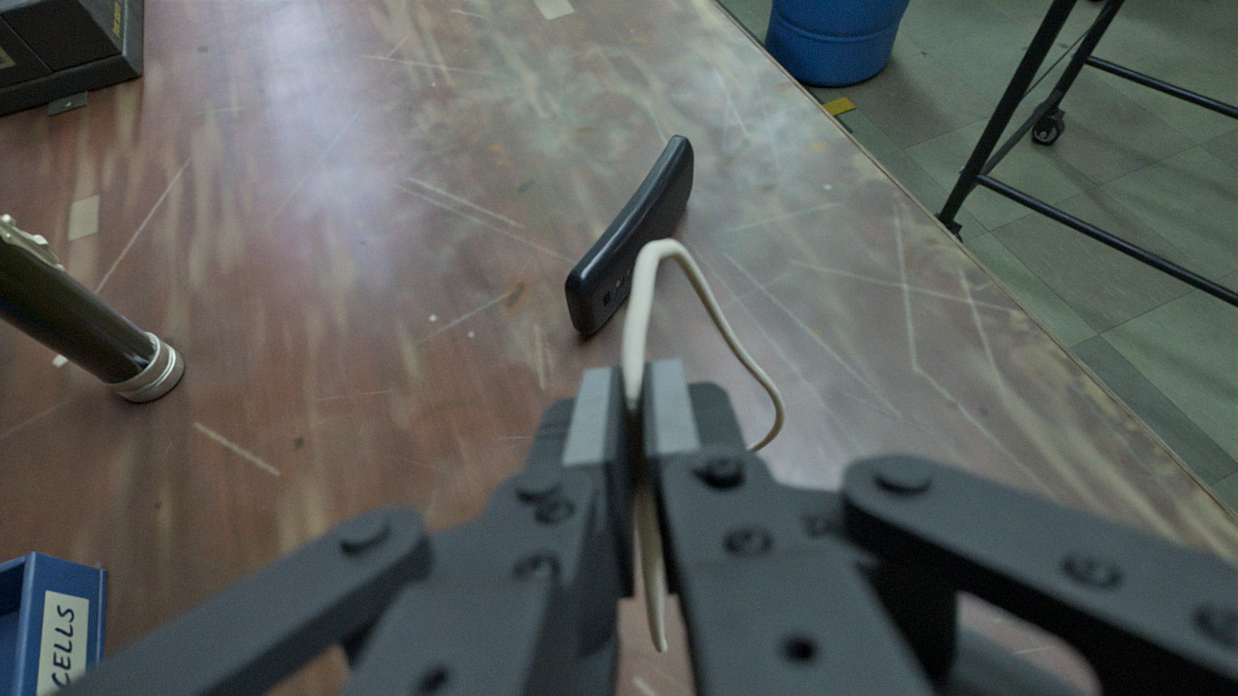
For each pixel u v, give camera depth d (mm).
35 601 248
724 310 348
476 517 293
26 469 322
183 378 347
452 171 426
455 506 296
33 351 365
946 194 1393
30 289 267
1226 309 1185
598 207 398
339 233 401
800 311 344
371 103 474
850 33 1482
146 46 541
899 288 348
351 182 427
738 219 384
